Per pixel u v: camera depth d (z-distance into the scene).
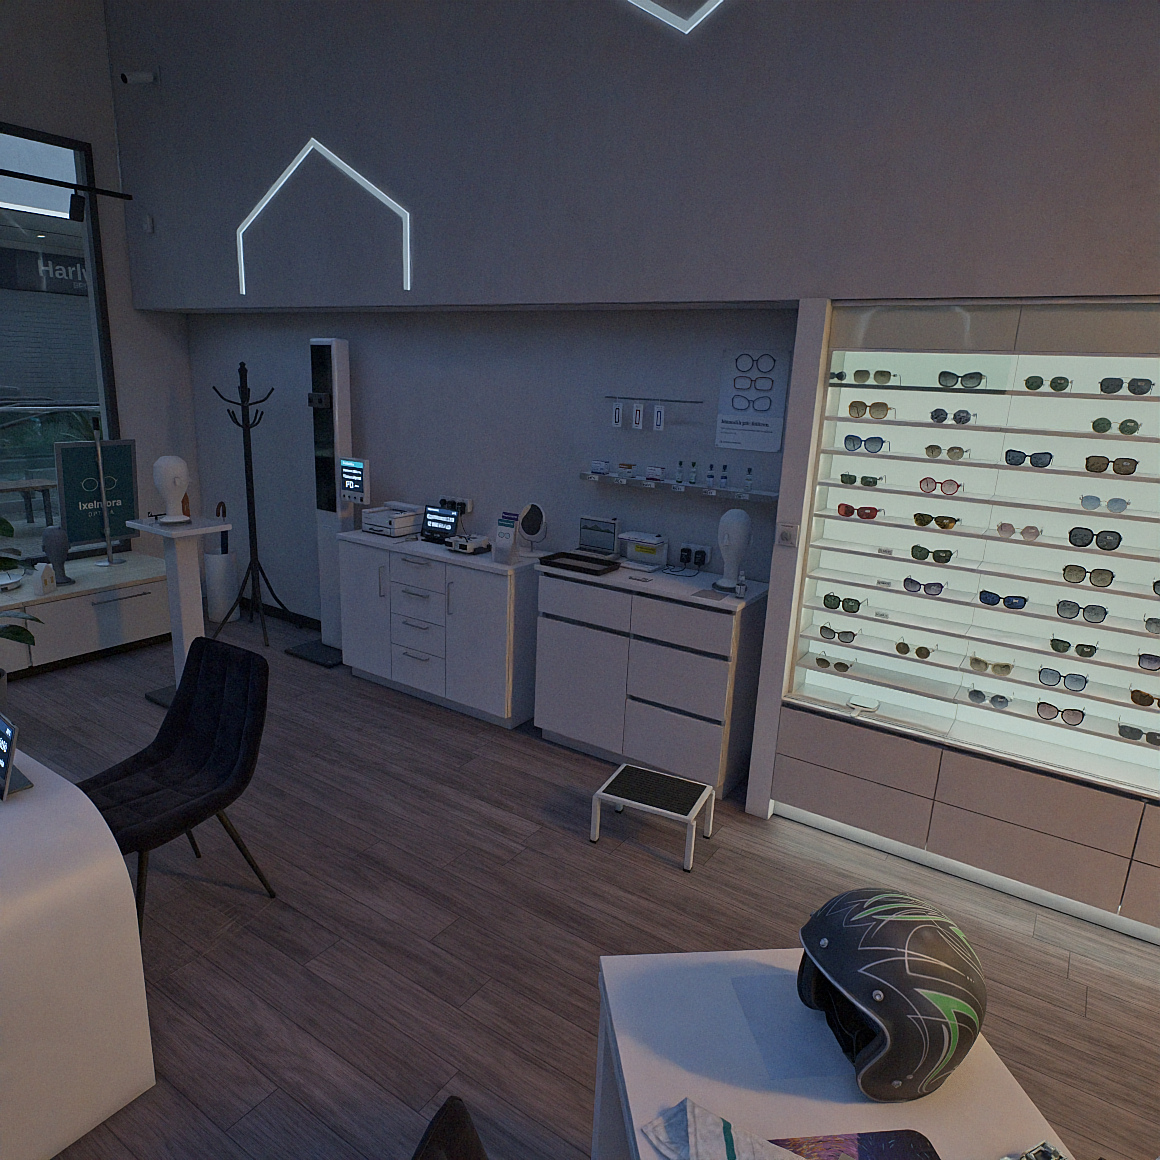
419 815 3.241
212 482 5.779
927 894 2.872
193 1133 1.876
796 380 2.912
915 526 2.847
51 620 4.444
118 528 5.210
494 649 3.927
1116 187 2.324
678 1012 1.319
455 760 3.707
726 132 2.917
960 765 2.841
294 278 4.352
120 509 5.189
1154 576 2.614
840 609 3.077
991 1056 1.258
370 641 4.438
